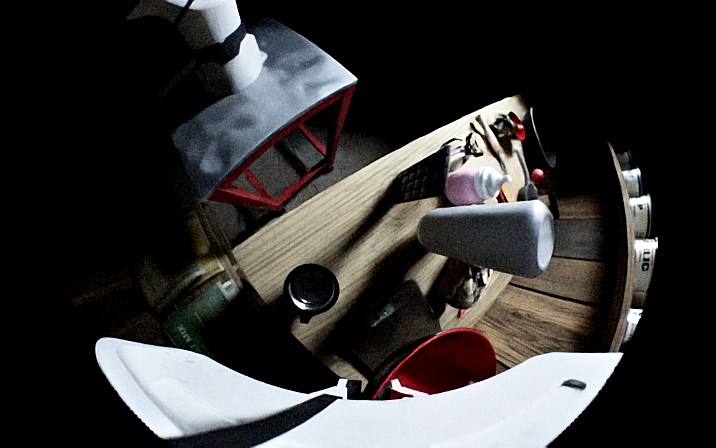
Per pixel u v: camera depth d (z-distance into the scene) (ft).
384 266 1.117
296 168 3.543
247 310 2.666
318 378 1.577
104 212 1.120
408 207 1.172
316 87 1.058
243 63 0.768
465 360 0.321
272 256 0.971
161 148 2.495
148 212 2.549
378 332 1.028
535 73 3.644
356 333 0.986
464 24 4.727
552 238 0.370
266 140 1.005
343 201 1.079
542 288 1.010
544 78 3.385
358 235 1.090
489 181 0.880
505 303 1.253
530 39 2.616
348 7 3.038
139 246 1.529
